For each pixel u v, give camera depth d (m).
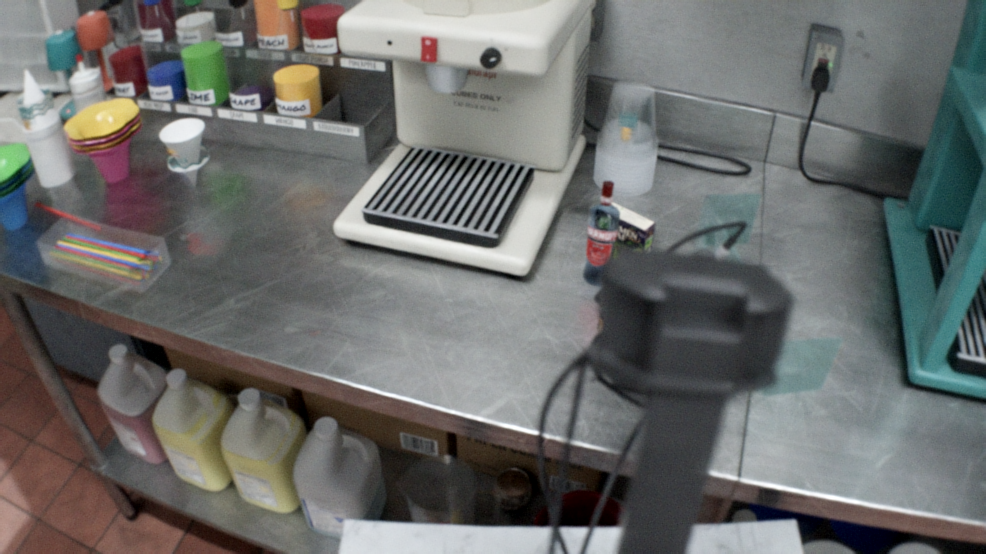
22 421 1.926
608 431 0.834
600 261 0.993
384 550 0.712
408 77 1.123
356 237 1.065
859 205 1.185
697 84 1.265
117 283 1.028
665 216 1.149
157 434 1.476
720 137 1.280
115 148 1.184
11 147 1.125
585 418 0.849
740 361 0.358
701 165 1.252
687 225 1.132
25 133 1.165
